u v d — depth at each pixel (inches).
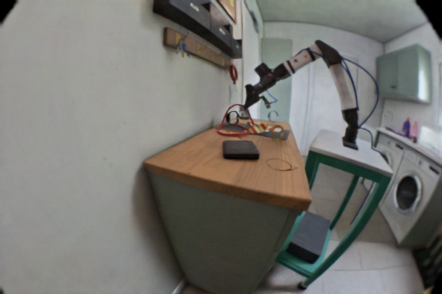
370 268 19.43
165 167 12.68
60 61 4.73
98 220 9.77
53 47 3.75
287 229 10.36
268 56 69.69
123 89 10.59
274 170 12.02
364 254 24.73
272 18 67.90
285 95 75.01
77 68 6.17
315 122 88.35
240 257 14.16
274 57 68.54
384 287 11.21
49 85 4.64
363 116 68.87
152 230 16.90
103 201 10.35
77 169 7.94
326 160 15.59
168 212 16.18
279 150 16.49
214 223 13.41
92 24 5.51
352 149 15.85
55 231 5.74
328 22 51.15
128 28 8.54
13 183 2.98
